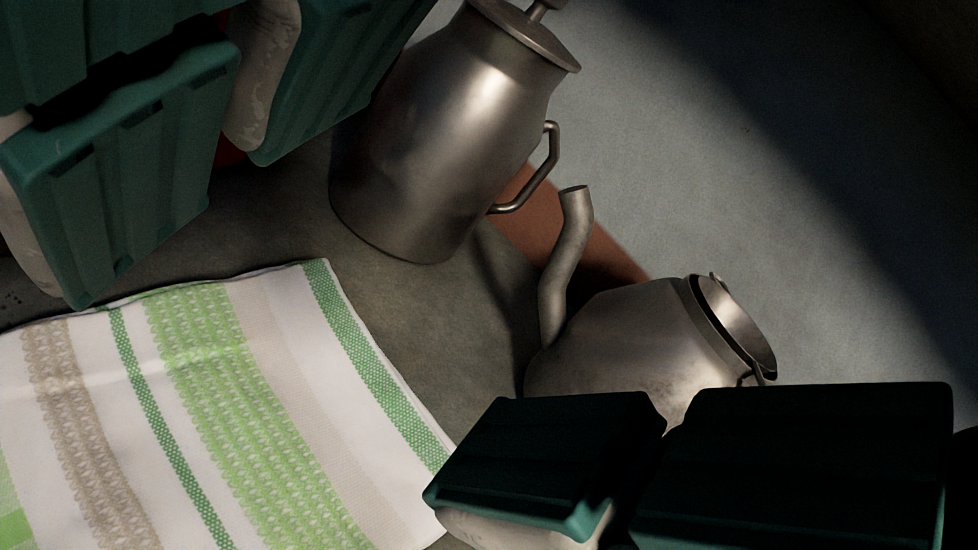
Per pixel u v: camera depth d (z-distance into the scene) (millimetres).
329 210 334
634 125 380
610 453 52
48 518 136
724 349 280
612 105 378
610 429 54
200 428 190
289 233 299
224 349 211
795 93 318
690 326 284
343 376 247
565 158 416
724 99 342
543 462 57
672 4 317
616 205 420
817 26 284
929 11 191
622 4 331
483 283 405
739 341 340
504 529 56
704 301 288
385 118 283
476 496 59
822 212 354
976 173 285
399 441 245
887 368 387
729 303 336
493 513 56
